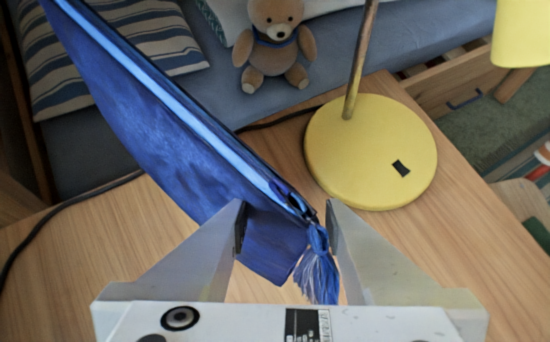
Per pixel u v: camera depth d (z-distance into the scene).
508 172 1.254
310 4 0.910
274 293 0.365
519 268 0.381
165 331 0.071
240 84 0.881
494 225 0.403
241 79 0.850
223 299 0.125
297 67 0.849
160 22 0.851
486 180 1.238
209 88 0.873
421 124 0.444
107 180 0.799
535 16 0.165
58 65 0.782
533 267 0.382
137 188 0.416
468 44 1.385
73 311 0.353
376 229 0.399
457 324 0.086
